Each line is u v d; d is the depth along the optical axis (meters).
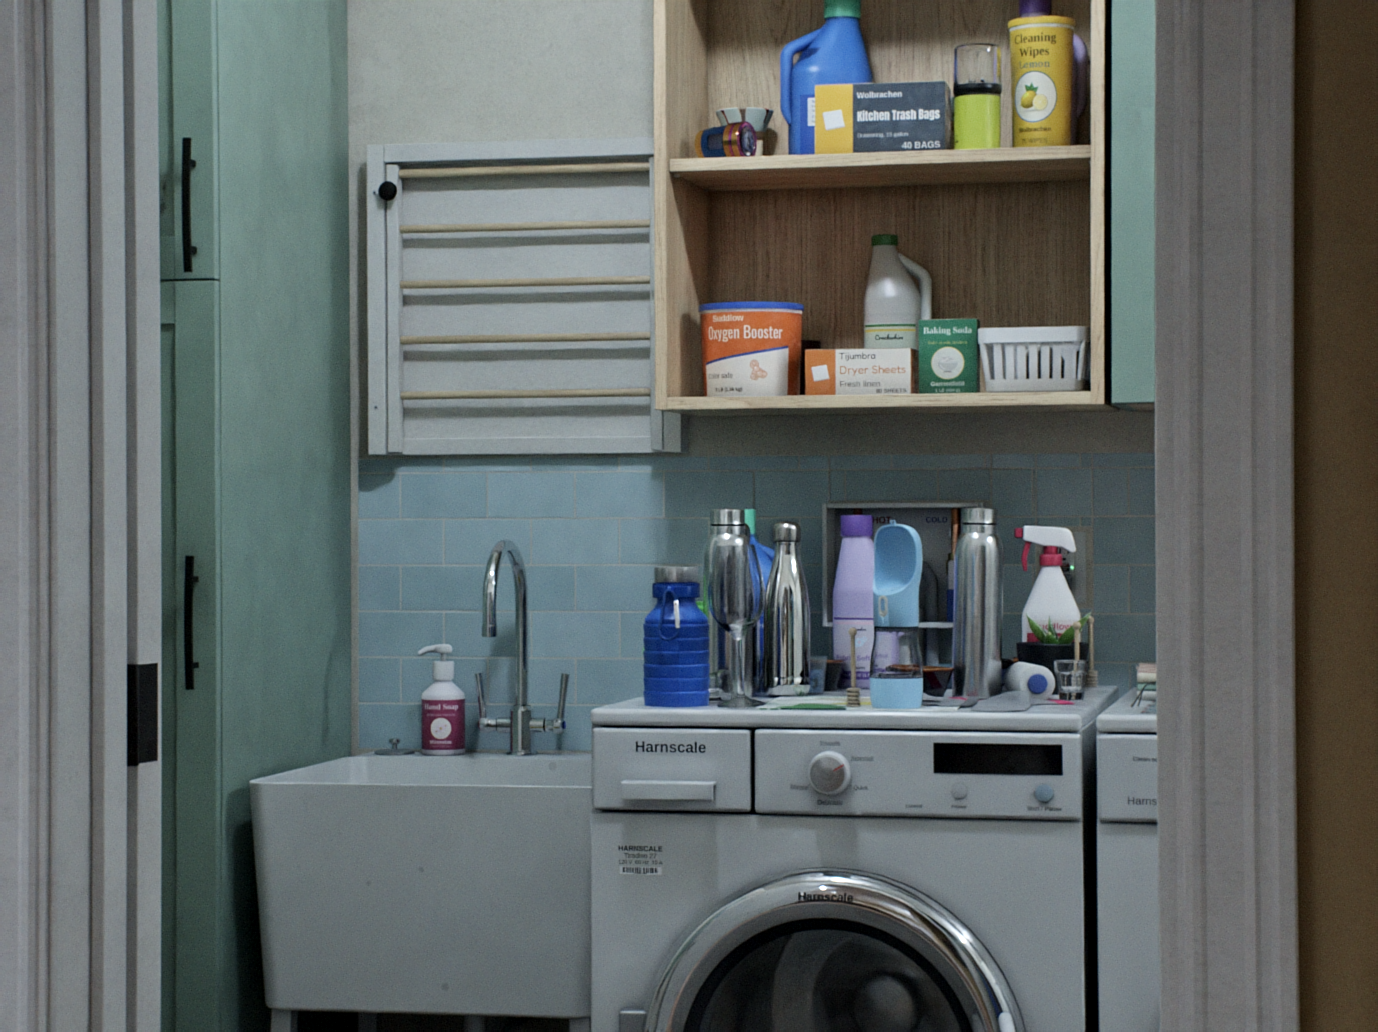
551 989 4.373
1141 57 4.448
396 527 5.051
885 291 4.735
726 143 4.648
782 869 4.118
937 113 4.560
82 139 2.552
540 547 4.995
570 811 4.351
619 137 4.908
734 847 4.133
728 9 4.911
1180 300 2.284
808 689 4.416
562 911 4.363
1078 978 4.029
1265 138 2.264
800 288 4.884
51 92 2.498
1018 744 4.039
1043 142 4.566
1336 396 2.269
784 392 4.663
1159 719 2.364
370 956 4.432
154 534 2.682
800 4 4.884
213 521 4.446
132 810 2.659
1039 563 4.585
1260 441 2.265
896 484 4.862
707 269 4.905
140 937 2.661
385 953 4.427
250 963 4.580
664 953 4.155
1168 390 2.296
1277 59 2.256
